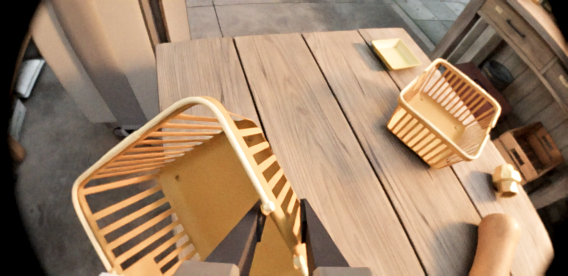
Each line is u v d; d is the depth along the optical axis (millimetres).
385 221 336
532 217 383
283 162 355
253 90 416
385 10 2362
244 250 86
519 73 1492
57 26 558
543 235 367
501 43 1506
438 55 1424
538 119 1428
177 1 922
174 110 126
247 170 119
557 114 1301
